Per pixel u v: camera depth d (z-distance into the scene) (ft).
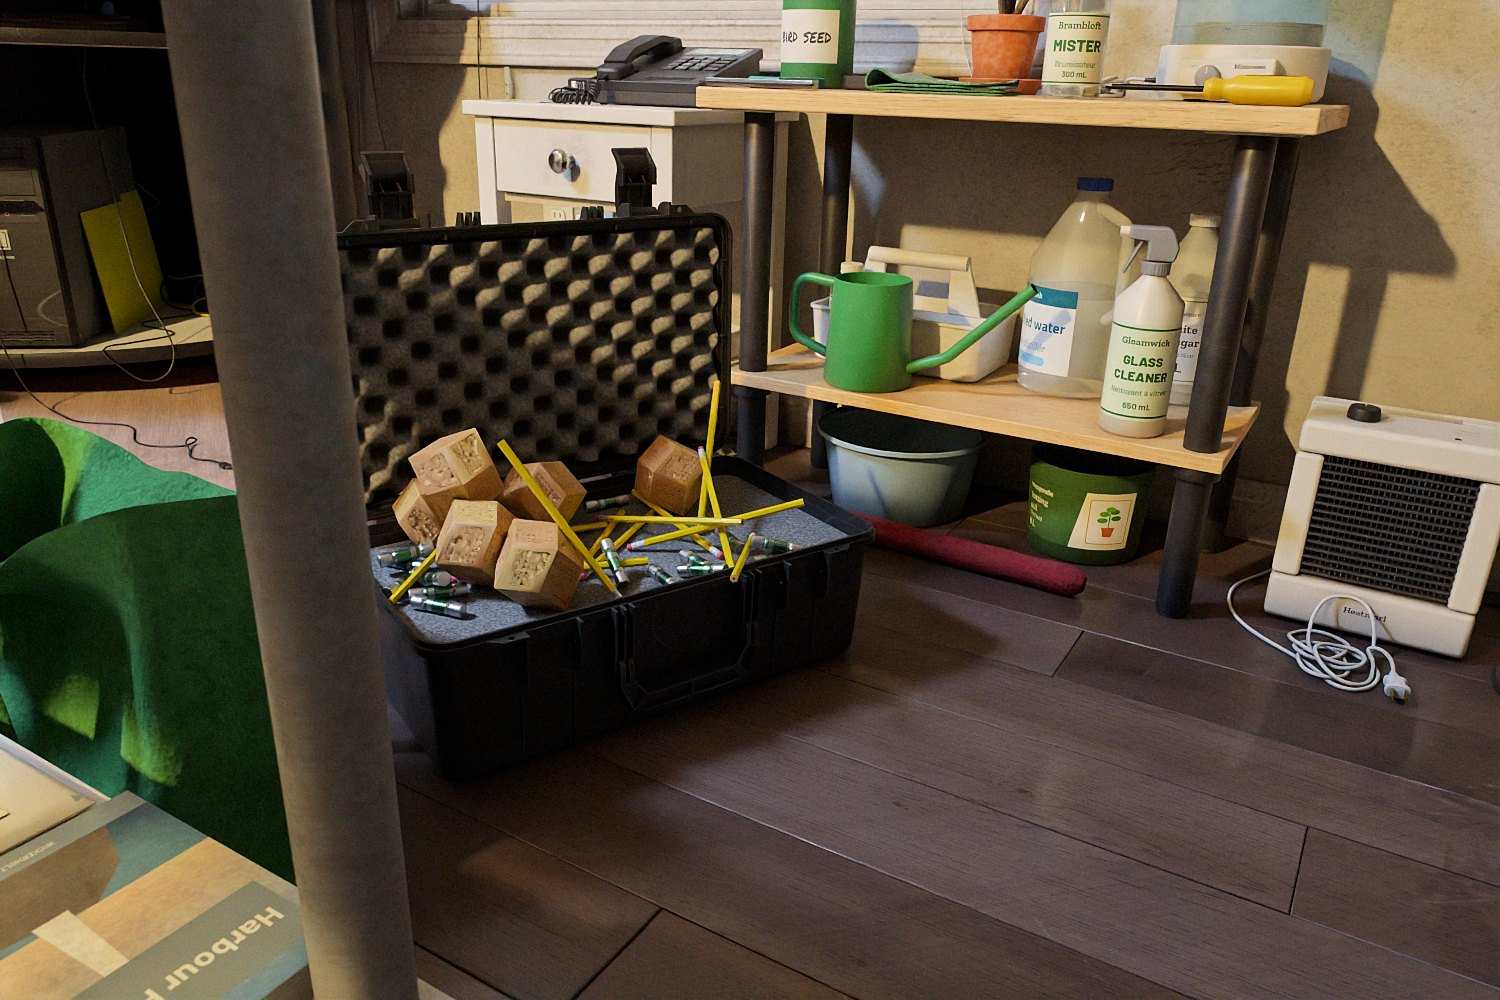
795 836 3.024
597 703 3.364
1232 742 3.511
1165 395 4.166
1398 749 3.498
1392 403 4.646
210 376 7.220
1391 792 3.281
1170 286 4.068
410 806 3.100
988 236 5.333
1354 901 2.836
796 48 4.802
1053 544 4.798
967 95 4.095
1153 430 4.199
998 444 5.594
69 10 7.527
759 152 4.649
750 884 2.839
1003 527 5.155
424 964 2.559
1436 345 4.501
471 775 3.187
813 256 5.856
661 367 4.267
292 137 1.052
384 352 3.646
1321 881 2.905
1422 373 4.557
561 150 5.000
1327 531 4.210
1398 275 4.498
